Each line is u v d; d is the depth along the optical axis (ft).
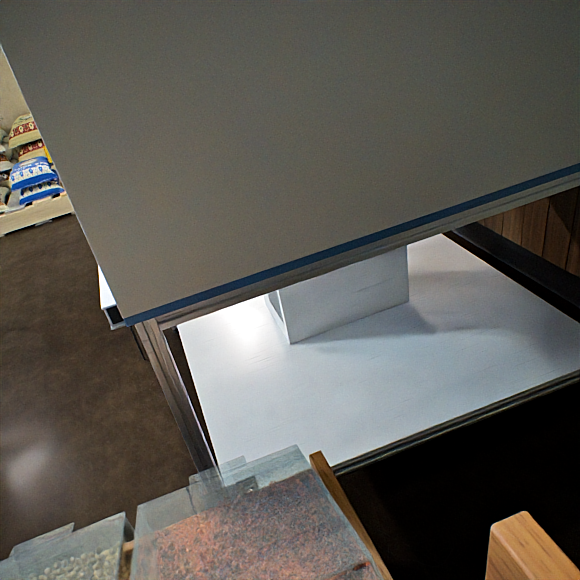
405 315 4.581
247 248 2.354
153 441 5.013
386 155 2.305
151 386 5.697
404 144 2.301
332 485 2.149
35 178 10.444
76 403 5.741
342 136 2.199
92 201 2.047
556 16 2.186
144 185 2.072
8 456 5.287
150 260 2.250
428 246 5.425
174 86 1.911
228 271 2.389
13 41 1.701
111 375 6.018
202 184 2.137
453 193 2.514
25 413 5.794
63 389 6.001
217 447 3.810
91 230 2.107
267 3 1.854
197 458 3.057
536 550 0.704
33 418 5.692
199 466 3.098
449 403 3.675
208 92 1.955
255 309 5.171
